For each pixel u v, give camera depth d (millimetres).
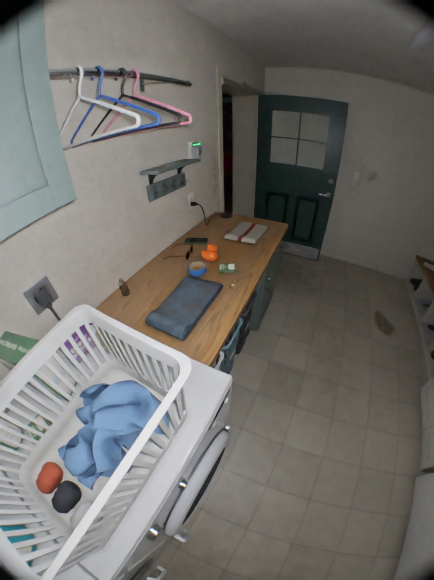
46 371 450
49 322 707
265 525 830
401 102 1239
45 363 406
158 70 692
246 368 1679
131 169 859
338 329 1930
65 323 450
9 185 265
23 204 304
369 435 1171
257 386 1559
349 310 2110
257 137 2058
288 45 1003
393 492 821
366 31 527
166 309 882
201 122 1163
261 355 1766
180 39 666
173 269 1136
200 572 606
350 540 660
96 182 724
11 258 505
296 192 2318
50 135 291
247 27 780
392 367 1558
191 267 1121
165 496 367
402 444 1057
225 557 684
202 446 541
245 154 2298
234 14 623
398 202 1960
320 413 1357
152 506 342
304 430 1277
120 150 759
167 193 1127
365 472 982
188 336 809
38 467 355
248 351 1800
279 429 1301
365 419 1267
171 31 592
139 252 1109
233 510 914
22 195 299
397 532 599
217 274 1093
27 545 128
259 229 1465
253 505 932
